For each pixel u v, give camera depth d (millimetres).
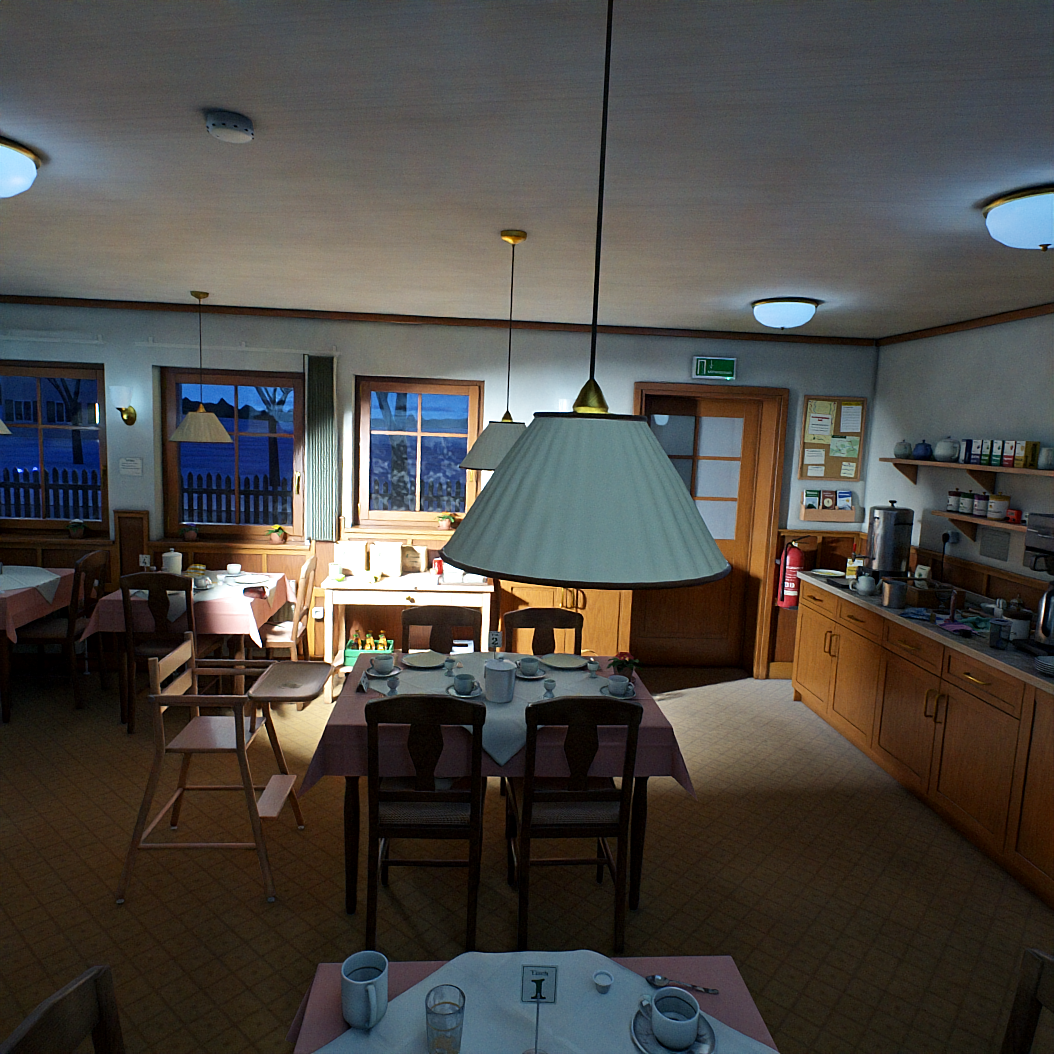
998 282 3264
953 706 3400
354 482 5240
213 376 5053
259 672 3058
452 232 2779
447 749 2564
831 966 2527
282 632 4560
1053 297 3542
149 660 2674
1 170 2001
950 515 4139
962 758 3329
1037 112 1594
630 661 3068
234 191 2378
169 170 2198
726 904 2839
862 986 2440
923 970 2525
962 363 4369
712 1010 1339
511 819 2863
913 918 2799
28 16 1365
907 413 4901
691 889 2924
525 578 776
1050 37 1301
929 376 4678
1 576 4540
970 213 2307
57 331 4832
